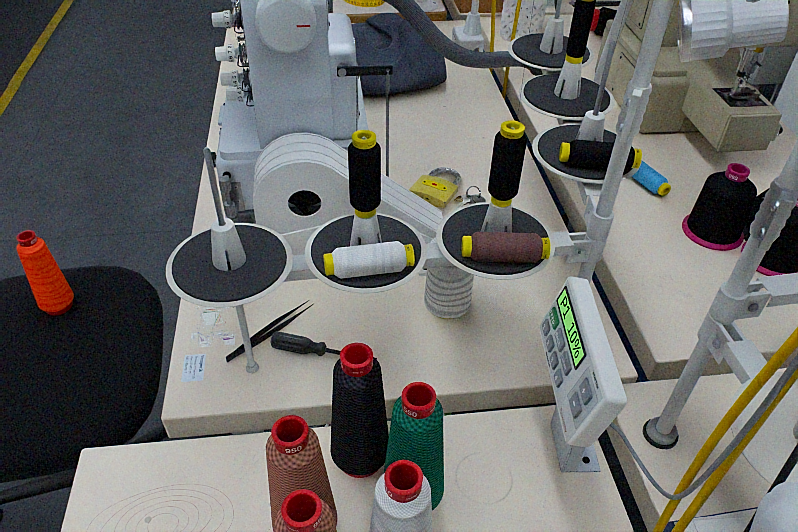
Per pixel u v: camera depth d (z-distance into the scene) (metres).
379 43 1.413
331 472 0.675
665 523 0.595
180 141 2.524
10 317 1.168
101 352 1.115
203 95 2.793
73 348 1.119
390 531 0.504
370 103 1.238
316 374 0.767
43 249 1.093
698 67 1.128
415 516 0.491
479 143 1.144
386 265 0.627
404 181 1.055
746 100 1.044
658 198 1.037
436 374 0.771
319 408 0.738
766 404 0.352
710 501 0.659
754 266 0.536
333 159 0.805
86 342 1.130
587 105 0.836
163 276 1.973
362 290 0.631
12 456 0.972
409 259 0.633
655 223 0.990
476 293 0.871
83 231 2.119
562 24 0.925
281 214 0.823
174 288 0.627
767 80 2.484
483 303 0.858
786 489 0.104
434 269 0.780
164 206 2.224
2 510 1.421
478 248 0.640
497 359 0.790
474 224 0.704
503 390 0.759
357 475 0.667
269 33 0.716
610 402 0.525
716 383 0.770
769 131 1.033
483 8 1.567
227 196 0.848
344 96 0.819
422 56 1.243
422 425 0.543
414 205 0.883
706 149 1.148
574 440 0.562
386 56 1.328
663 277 0.903
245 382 0.756
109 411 1.031
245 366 0.773
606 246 0.948
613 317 0.942
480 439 0.707
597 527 0.637
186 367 0.769
